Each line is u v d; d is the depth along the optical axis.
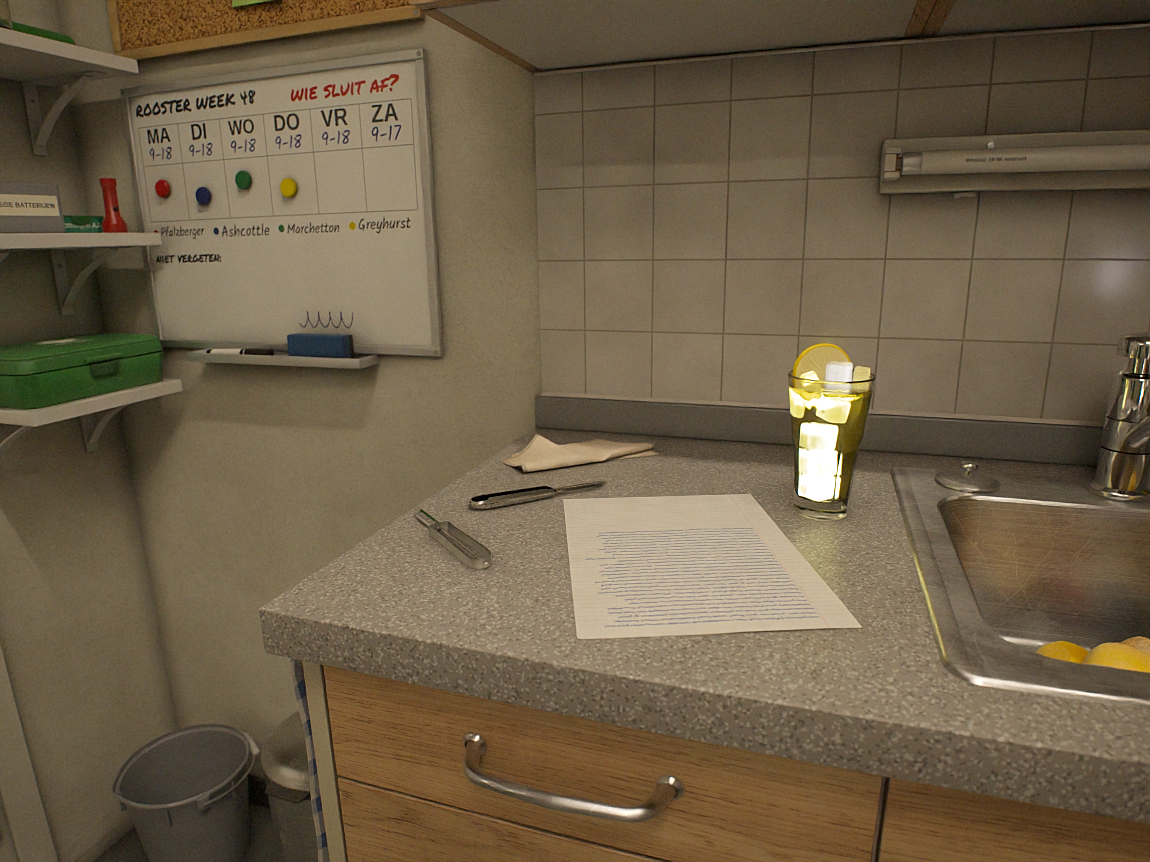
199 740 1.509
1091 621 0.773
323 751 0.651
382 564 0.655
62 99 1.195
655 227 1.000
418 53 1.044
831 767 0.491
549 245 1.056
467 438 1.192
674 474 0.892
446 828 0.624
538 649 0.514
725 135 0.942
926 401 0.941
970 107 0.845
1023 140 0.802
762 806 0.516
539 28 0.805
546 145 1.021
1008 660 0.481
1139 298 0.836
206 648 1.530
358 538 1.319
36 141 1.231
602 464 0.938
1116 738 0.405
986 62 0.828
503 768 0.586
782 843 0.518
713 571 0.626
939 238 0.890
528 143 1.039
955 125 0.855
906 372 0.941
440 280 1.138
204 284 1.281
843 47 0.872
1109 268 0.838
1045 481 0.832
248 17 1.123
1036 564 0.782
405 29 1.056
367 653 0.550
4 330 1.216
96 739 1.432
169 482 1.443
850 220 0.918
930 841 0.481
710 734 0.470
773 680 0.471
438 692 0.589
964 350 0.912
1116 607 0.762
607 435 1.077
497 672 0.514
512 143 1.047
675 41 0.867
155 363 1.286
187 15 1.158
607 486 0.853
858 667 0.483
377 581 0.622
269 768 1.183
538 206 1.047
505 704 0.569
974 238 0.877
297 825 1.170
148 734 1.552
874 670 0.479
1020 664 0.476
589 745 0.552
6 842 1.262
